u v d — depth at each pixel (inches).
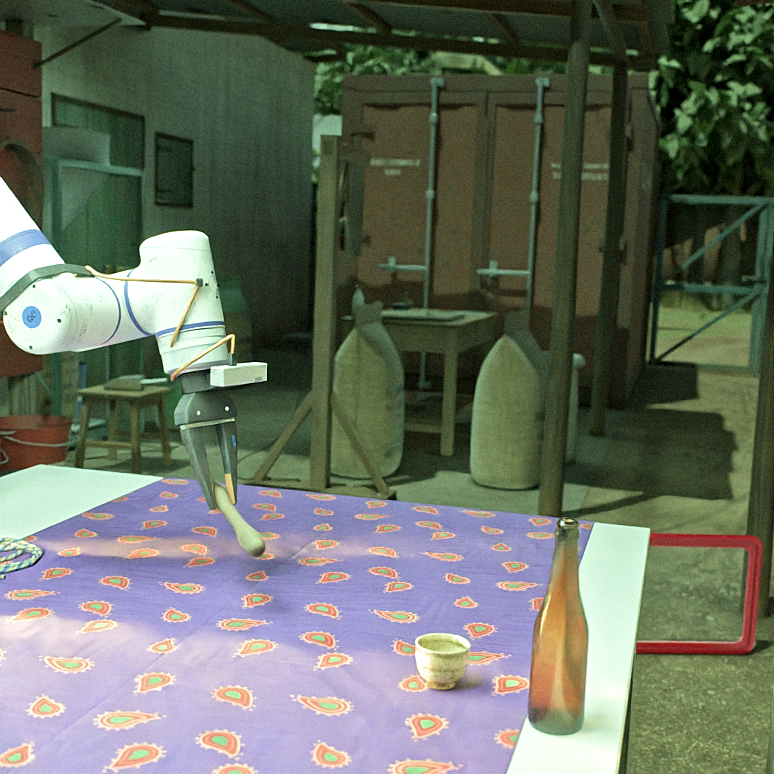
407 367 352.48
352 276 354.00
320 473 203.92
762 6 918.92
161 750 42.24
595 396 285.03
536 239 336.50
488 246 340.51
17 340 55.83
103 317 58.39
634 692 120.31
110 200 316.54
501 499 209.17
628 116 324.87
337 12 297.21
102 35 306.11
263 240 430.50
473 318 269.31
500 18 272.02
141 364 256.47
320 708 46.60
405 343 251.01
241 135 402.65
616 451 265.06
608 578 66.89
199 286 59.66
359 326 218.08
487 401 215.76
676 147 906.72
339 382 219.59
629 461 253.04
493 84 335.55
